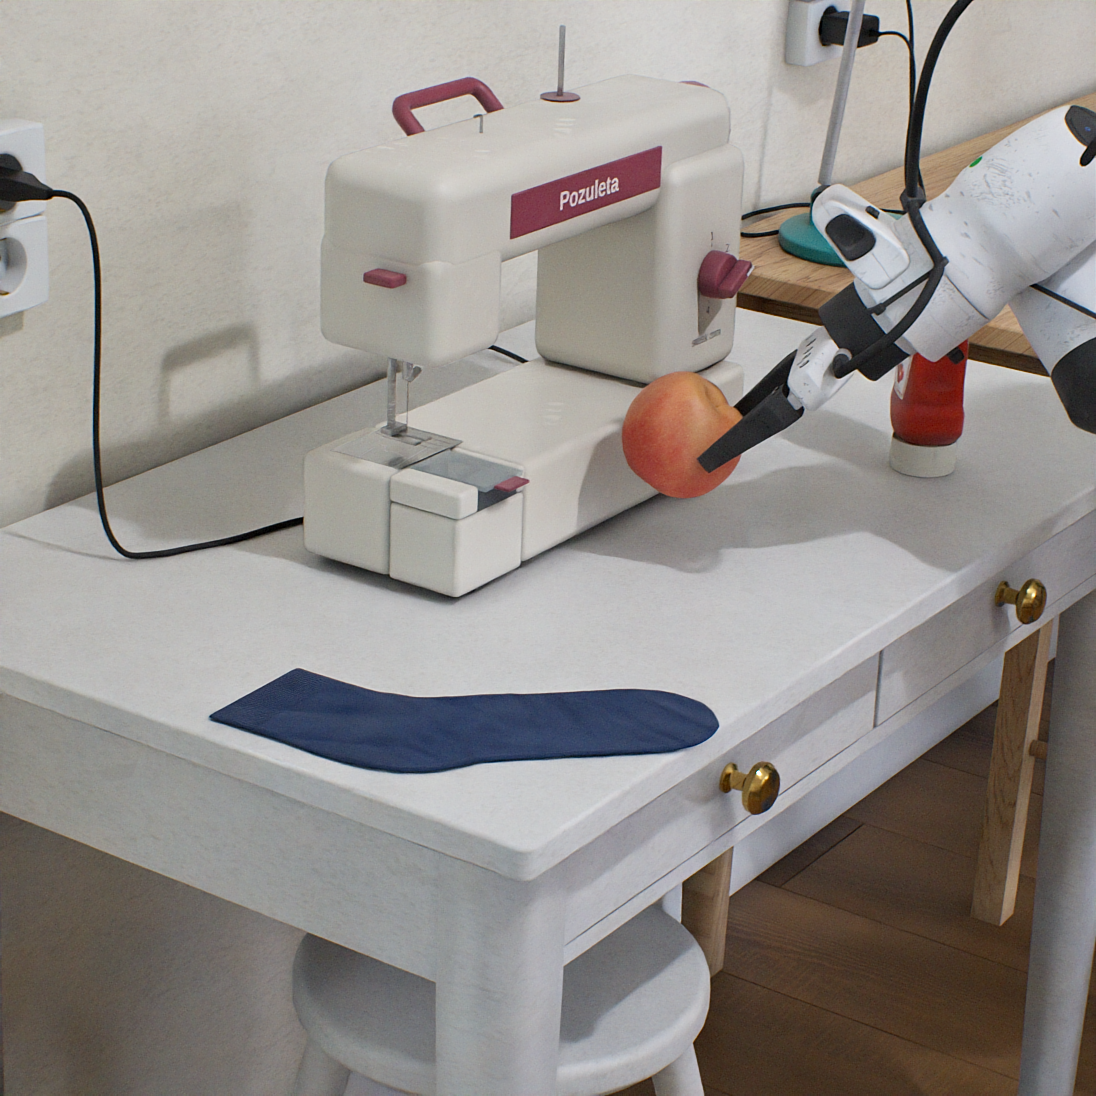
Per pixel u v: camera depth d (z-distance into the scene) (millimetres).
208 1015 2287
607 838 1661
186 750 1640
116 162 1954
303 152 2123
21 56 1854
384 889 1637
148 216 1995
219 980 2288
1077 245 1780
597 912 1672
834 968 2872
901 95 2918
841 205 1791
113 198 1961
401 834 1561
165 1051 2250
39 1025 2110
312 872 1667
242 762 1616
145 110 1966
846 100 2821
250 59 2047
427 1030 1889
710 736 1647
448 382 2239
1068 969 2380
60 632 1757
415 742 1624
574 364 2026
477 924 1581
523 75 2340
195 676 1703
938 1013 2798
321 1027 1899
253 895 1702
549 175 1819
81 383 1979
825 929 2947
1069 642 2282
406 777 1587
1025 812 2944
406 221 1745
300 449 2083
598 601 1833
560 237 1853
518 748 1621
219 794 1694
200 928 2249
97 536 1908
